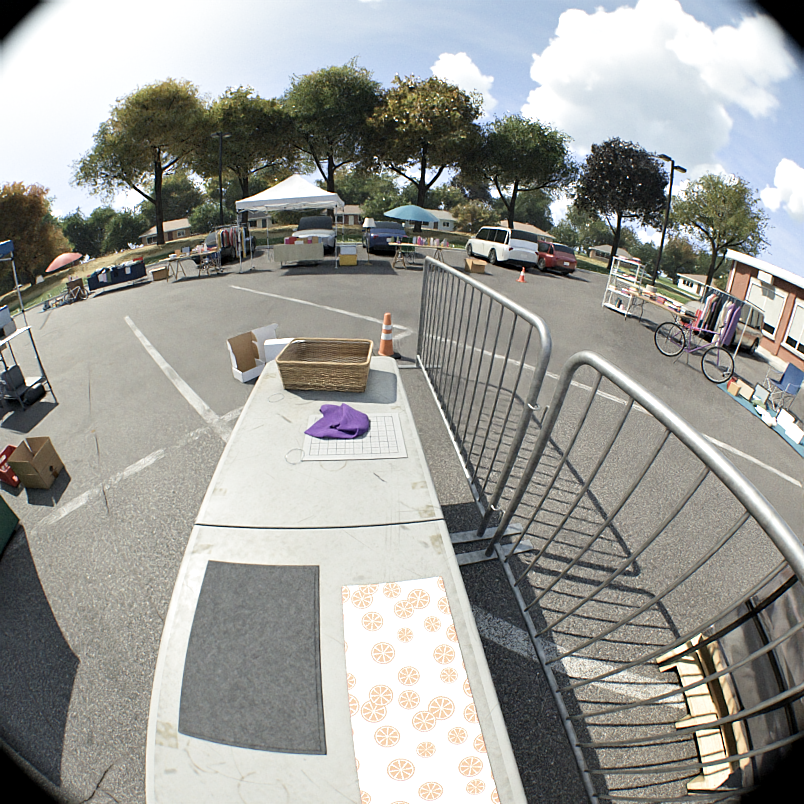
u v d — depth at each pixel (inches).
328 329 152.01
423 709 12.35
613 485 66.39
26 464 39.93
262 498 26.62
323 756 9.12
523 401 100.91
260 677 13.04
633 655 29.90
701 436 14.77
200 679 11.69
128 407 82.75
